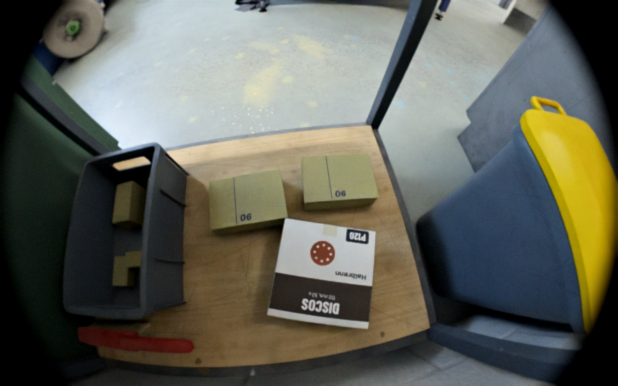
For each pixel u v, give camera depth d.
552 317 0.175
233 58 0.879
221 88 0.794
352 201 0.377
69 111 0.346
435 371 0.286
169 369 0.298
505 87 0.460
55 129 0.308
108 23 1.267
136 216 0.360
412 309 0.340
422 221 0.549
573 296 0.137
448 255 0.440
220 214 0.349
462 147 0.709
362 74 0.845
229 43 0.935
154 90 0.802
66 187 0.346
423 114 0.766
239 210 0.353
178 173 0.391
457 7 1.415
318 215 0.405
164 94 0.788
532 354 0.129
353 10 1.129
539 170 0.192
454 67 0.928
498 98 0.496
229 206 0.355
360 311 0.291
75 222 0.269
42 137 0.272
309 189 0.371
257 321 0.330
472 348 0.219
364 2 1.206
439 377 0.261
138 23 1.151
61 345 0.233
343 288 0.304
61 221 0.323
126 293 0.328
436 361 0.316
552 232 0.178
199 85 0.805
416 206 0.615
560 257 0.164
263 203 0.359
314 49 0.912
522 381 0.155
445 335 0.282
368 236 0.335
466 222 0.369
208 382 0.364
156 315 0.322
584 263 0.128
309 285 0.305
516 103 0.439
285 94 0.781
